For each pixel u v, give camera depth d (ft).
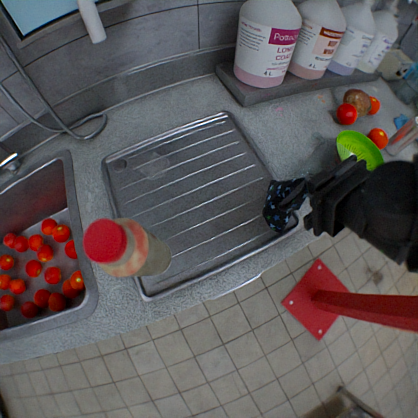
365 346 3.257
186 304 1.143
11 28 0.395
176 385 3.096
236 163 1.468
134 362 3.245
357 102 1.526
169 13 1.198
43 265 1.951
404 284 3.732
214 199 1.364
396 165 0.400
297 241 1.289
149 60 1.534
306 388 3.006
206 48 1.636
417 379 2.687
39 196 1.773
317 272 3.923
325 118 1.716
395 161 0.406
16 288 1.645
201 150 1.507
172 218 1.314
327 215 0.686
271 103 1.755
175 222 1.304
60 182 1.795
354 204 0.609
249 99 1.643
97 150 1.545
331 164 1.519
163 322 3.594
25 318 1.684
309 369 3.176
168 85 1.821
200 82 1.852
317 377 3.087
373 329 3.392
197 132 1.571
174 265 1.205
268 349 3.393
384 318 1.781
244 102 1.662
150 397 2.958
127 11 1.047
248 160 1.480
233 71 1.741
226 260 1.216
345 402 2.762
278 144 1.574
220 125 1.601
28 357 0.913
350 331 3.431
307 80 1.743
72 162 1.505
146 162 1.467
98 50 1.220
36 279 1.880
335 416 2.644
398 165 0.396
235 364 3.288
